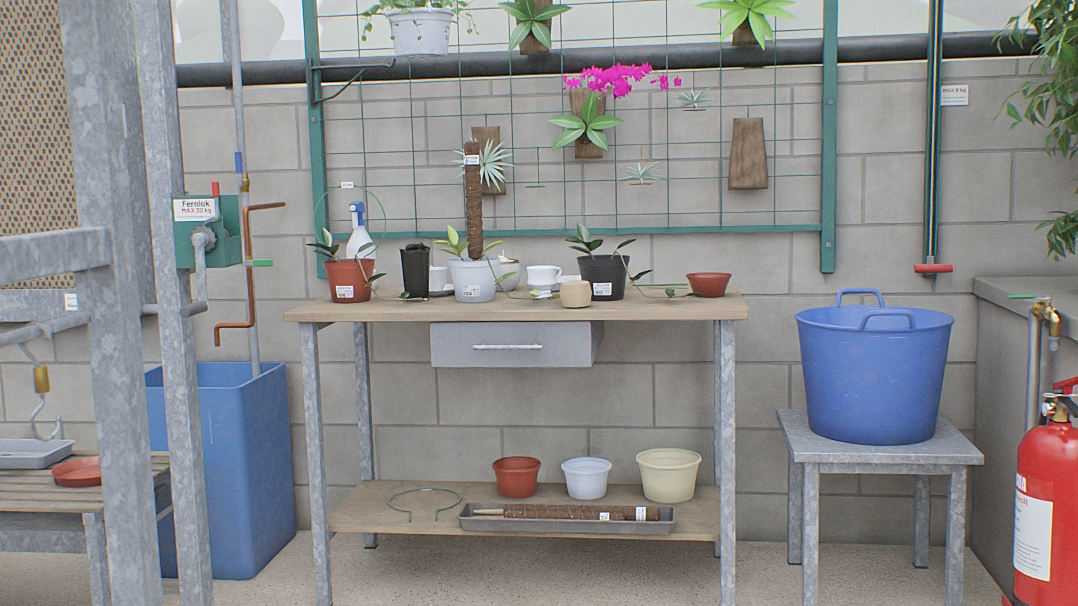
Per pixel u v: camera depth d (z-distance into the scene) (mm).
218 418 2834
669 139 2949
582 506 2651
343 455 3226
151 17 2359
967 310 2901
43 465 2646
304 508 3270
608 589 2766
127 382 1088
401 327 3141
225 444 2842
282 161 3119
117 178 1071
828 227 2887
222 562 2894
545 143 3000
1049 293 2513
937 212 2847
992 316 2749
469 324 2506
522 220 3042
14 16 3068
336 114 3075
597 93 2786
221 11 3157
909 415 2492
